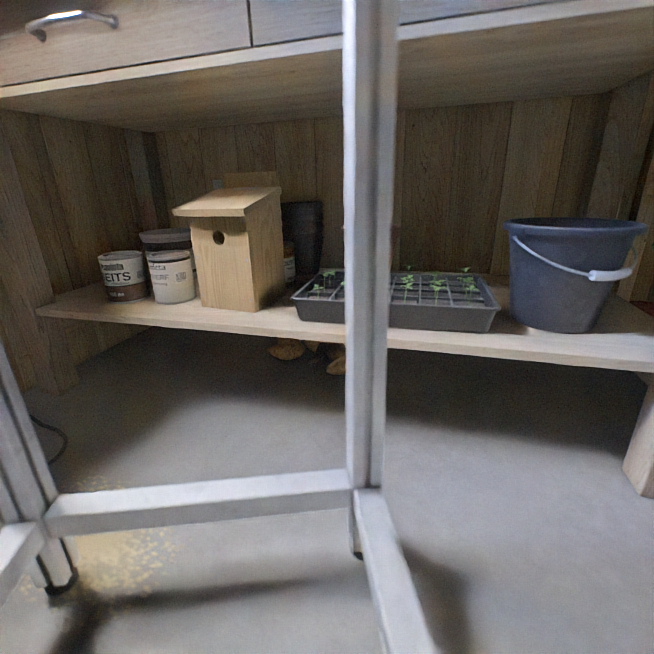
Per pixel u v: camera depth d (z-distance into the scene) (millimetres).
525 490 642
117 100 773
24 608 486
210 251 807
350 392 439
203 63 582
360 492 473
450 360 1108
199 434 813
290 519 600
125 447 780
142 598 493
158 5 569
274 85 703
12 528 439
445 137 1009
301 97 807
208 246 805
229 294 828
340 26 510
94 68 635
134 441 798
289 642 440
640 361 558
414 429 806
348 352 437
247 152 1181
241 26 546
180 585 507
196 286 1057
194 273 1160
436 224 1095
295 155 1142
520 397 912
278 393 962
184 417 875
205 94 751
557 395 916
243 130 1160
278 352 1118
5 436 405
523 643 433
